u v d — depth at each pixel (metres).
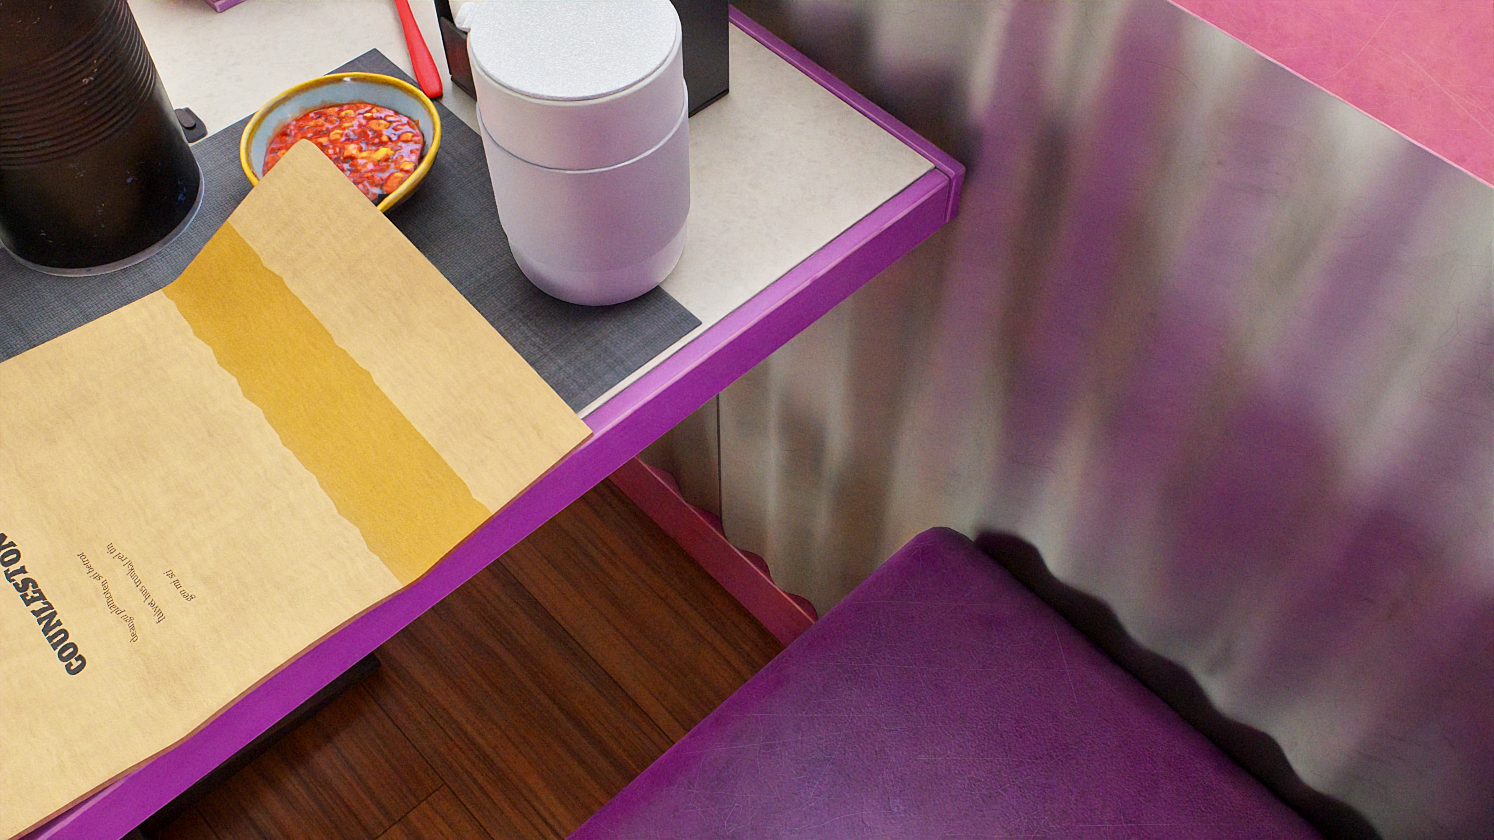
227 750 0.575
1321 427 0.683
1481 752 0.719
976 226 0.782
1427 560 0.678
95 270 0.680
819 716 0.862
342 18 0.798
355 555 0.585
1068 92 0.674
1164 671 0.911
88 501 0.599
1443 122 0.518
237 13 0.800
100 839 0.550
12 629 0.559
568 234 0.614
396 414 0.616
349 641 0.590
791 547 1.247
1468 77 0.500
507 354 0.622
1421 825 0.787
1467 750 0.730
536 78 0.560
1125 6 0.610
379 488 0.602
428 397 0.617
